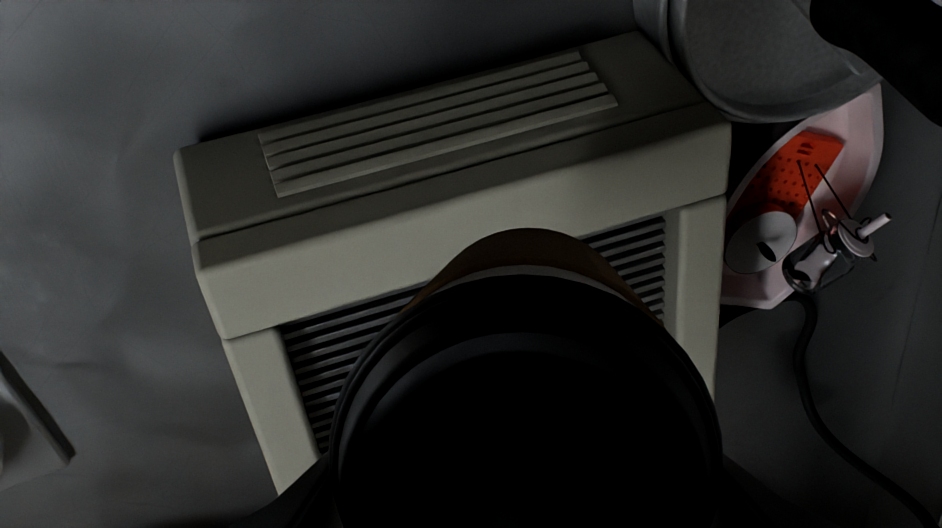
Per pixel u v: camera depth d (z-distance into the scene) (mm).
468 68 406
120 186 389
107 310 421
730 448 625
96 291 414
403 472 170
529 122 362
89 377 438
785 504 167
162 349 442
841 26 371
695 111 360
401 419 168
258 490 514
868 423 656
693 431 166
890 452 670
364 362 175
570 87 377
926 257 572
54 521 482
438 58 399
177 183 396
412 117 372
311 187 347
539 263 194
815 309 557
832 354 600
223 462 494
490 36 400
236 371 349
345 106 384
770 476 658
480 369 166
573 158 346
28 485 464
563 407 167
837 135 490
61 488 471
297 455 383
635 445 168
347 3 373
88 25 349
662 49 399
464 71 406
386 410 166
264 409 363
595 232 380
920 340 600
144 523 502
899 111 496
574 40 413
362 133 364
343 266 336
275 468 383
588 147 350
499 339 163
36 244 393
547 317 165
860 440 665
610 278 197
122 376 444
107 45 355
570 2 402
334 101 395
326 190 346
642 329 170
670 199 365
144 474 483
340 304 345
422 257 344
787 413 622
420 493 170
